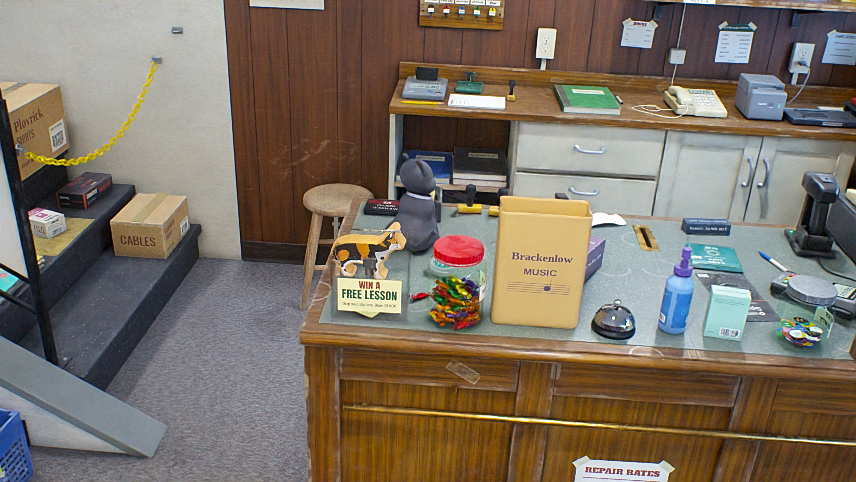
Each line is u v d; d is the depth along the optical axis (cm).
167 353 297.7
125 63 329.6
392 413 156.0
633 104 302.4
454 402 157.9
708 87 314.8
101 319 285.0
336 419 160.1
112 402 254.5
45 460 243.7
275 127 337.4
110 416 249.8
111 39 325.4
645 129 287.5
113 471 240.6
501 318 152.0
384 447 164.3
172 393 276.1
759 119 291.2
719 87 314.5
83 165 351.7
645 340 149.7
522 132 291.4
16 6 322.1
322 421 160.6
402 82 318.3
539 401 154.6
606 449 160.4
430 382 154.5
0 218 234.8
